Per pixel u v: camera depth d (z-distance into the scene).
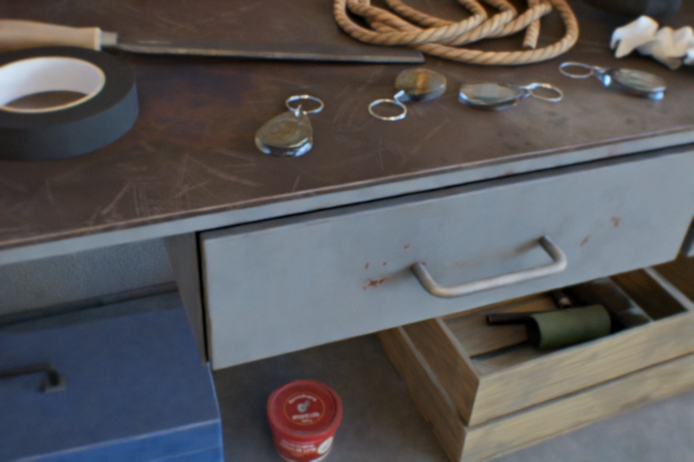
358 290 0.600
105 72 0.538
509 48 0.673
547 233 0.644
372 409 1.201
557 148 0.540
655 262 0.730
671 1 0.698
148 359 0.994
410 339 1.203
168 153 0.505
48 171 0.481
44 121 0.480
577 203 0.635
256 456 1.120
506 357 1.295
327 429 1.074
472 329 1.344
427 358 1.137
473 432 1.069
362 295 0.606
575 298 1.411
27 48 0.562
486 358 1.303
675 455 1.164
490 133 0.551
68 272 1.304
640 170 0.640
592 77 0.635
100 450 0.893
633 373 1.172
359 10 0.684
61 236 0.434
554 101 0.597
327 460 1.121
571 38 0.672
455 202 0.582
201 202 0.464
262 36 0.663
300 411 1.100
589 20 0.737
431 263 0.613
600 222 0.662
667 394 1.250
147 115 0.544
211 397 0.950
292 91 0.585
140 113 0.545
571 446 1.167
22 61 0.544
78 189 0.467
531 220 0.627
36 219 0.441
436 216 0.583
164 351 1.007
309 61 0.629
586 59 0.664
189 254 0.556
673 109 0.598
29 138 0.478
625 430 1.197
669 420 1.218
